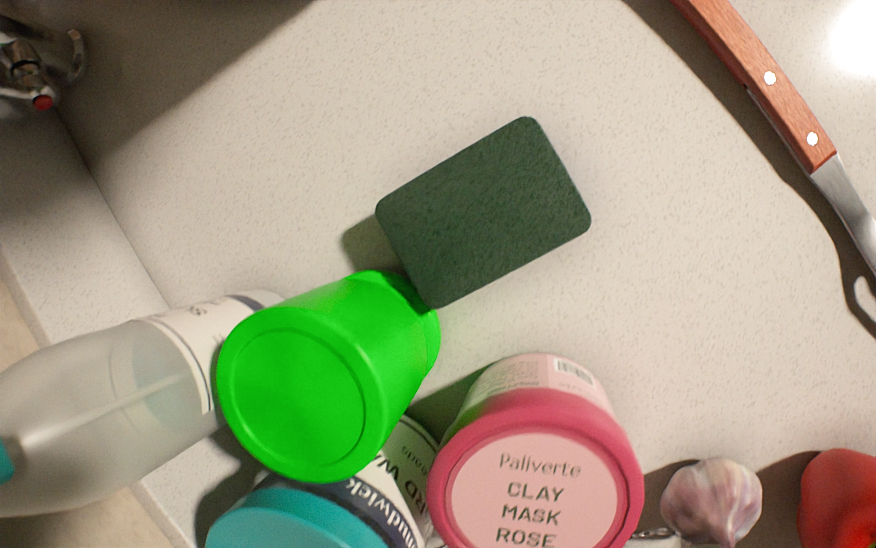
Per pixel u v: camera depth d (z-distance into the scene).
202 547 0.205
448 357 0.259
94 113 0.307
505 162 0.208
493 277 0.216
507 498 0.171
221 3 0.269
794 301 0.208
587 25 0.219
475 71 0.237
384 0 0.243
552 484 0.166
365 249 0.263
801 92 0.195
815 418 0.210
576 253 0.236
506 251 0.213
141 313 0.278
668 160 0.218
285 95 0.265
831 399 0.207
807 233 0.203
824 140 0.184
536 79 0.230
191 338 0.189
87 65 0.304
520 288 0.245
